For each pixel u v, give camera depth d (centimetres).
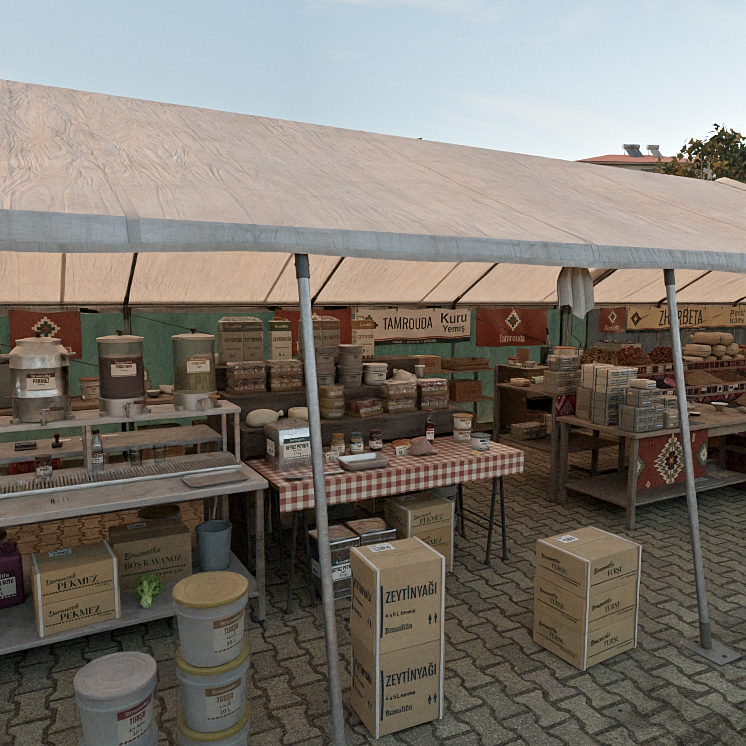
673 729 255.7
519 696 276.6
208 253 584.0
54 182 222.0
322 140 428.6
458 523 472.9
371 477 357.3
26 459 346.3
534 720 261.1
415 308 798.7
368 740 249.3
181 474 335.7
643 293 955.4
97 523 486.3
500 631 331.0
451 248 254.9
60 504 290.2
